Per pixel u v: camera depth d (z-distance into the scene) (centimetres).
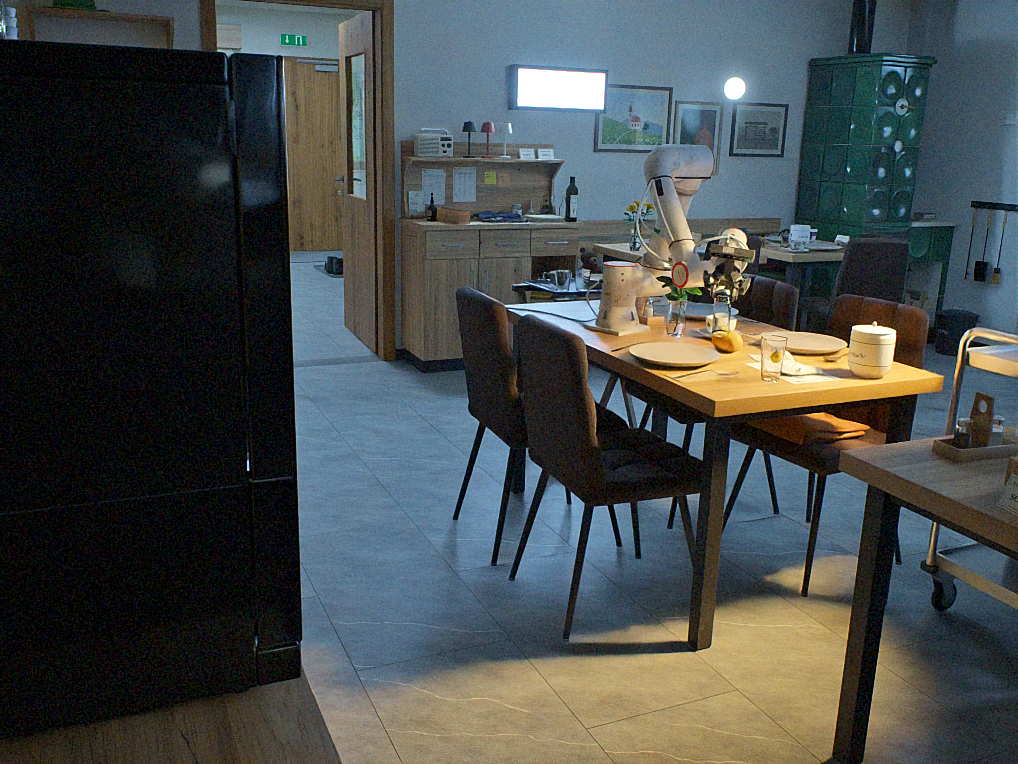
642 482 261.9
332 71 1044.2
